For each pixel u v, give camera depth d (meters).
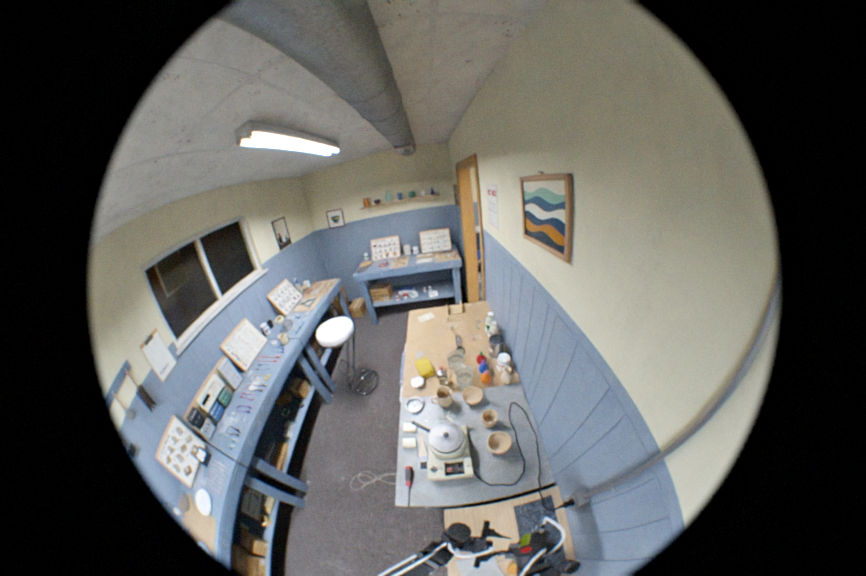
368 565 0.509
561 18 0.139
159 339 0.531
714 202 0.082
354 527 0.830
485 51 0.469
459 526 0.295
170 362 0.592
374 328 3.194
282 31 0.085
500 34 0.340
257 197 1.790
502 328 1.439
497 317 1.554
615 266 0.358
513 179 0.845
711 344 0.106
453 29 0.332
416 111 1.215
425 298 3.162
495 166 1.034
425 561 0.194
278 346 1.596
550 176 0.524
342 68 0.274
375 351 2.737
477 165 1.384
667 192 0.175
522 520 0.430
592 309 0.461
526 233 0.821
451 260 2.787
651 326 0.256
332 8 0.086
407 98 0.947
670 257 0.200
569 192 0.462
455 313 1.779
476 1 0.182
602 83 0.197
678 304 0.188
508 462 0.706
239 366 1.324
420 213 3.168
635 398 0.275
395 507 1.035
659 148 0.155
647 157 0.191
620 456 0.264
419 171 2.864
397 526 0.879
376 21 0.250
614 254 0.355
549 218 0.610
